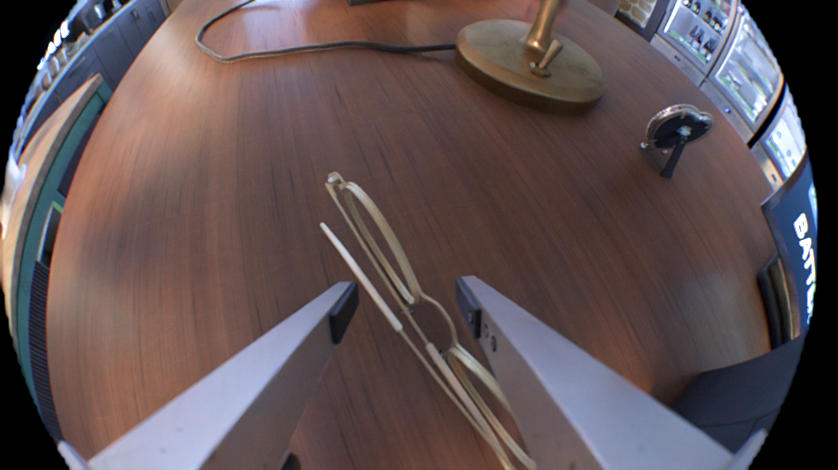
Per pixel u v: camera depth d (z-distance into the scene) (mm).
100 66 1009
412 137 163
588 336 112
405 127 167
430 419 98
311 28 242
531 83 167
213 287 119
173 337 107
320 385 103
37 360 368
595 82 173
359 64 203
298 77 196
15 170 103
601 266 127
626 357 106
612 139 172
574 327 114
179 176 151
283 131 166
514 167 154
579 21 291
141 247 128
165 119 182
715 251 132
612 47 259
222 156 158
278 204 141
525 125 172
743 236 139
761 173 185
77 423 71
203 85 201
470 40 189
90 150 174
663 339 109
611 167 159
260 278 122
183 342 106
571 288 122
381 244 131
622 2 2603
